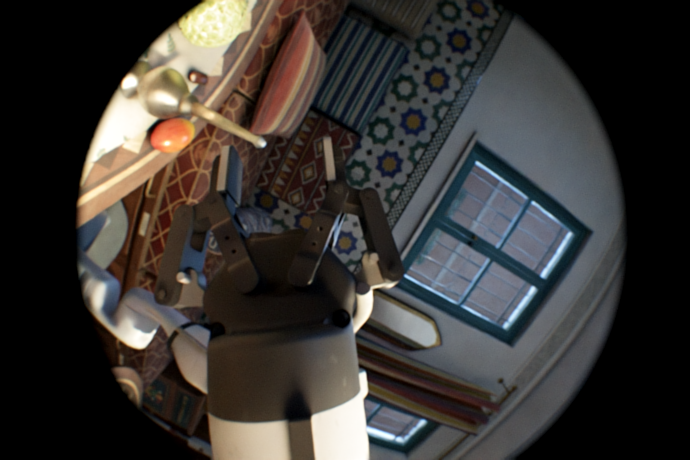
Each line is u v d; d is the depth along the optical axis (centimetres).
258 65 68.1
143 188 72.1
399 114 126.7
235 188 15.7
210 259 113.7
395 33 116.6
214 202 13.7
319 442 8.2
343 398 9.5
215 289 12.1
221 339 9.6
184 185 71.9
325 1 78.9
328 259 13.0
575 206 137.2
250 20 38.0
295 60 68.8
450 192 142.0
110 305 41.4
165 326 39.5
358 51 109.0
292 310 12.0
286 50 65.8
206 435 163.8
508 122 126.7
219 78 40.3
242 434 7.8
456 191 141.8
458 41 116.8
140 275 79.9
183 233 13.0
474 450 184.8
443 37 116.5
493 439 175.8
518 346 161.3
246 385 8.4
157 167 37.5
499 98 123.8
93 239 53.5
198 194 75.7
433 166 133.2
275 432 7.9
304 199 126.1
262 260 12.8
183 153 69.5
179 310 102.5
